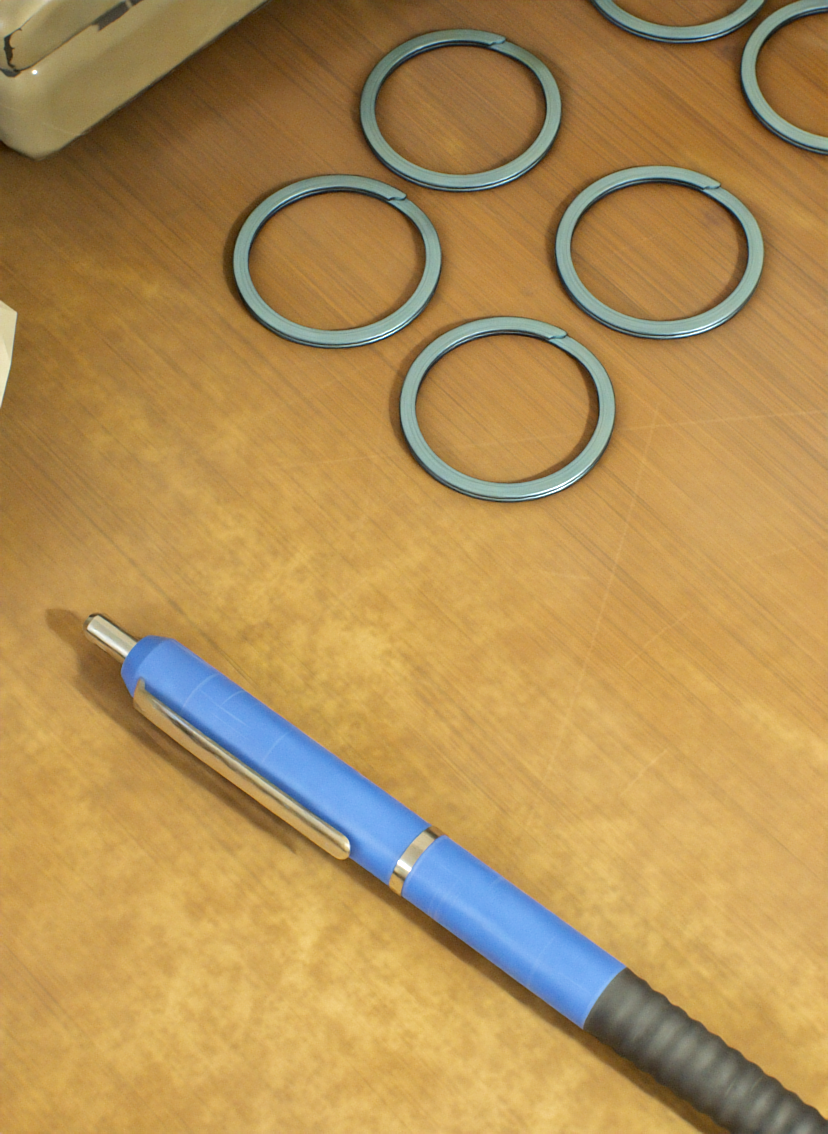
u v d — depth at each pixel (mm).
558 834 372
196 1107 354
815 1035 358
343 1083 355
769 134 432
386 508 399
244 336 414
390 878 362
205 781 377
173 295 418
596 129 433
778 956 363
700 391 408
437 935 365
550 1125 352
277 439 405
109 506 400
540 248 422
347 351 413
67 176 430
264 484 401
